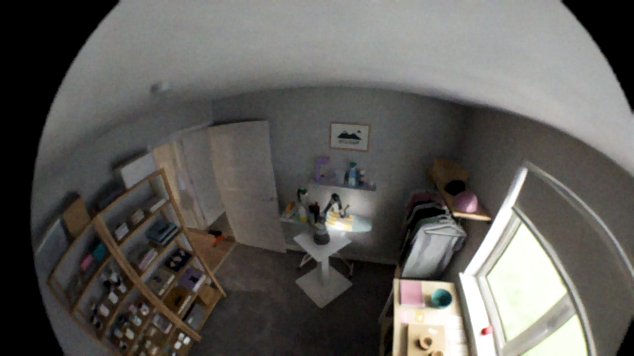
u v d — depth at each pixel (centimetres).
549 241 58.4
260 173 219.3
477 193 135.9
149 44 8.6
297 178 228.1
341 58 46.2
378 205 230.5
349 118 178.4
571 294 34.5
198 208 304.7
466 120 152.3
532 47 8.0
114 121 41.7
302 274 262.0
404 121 170.0
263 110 184.3
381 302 227.8
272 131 197.9
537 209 70.5
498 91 41.1
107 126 40.7
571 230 43.1
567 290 37.9
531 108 39.5
